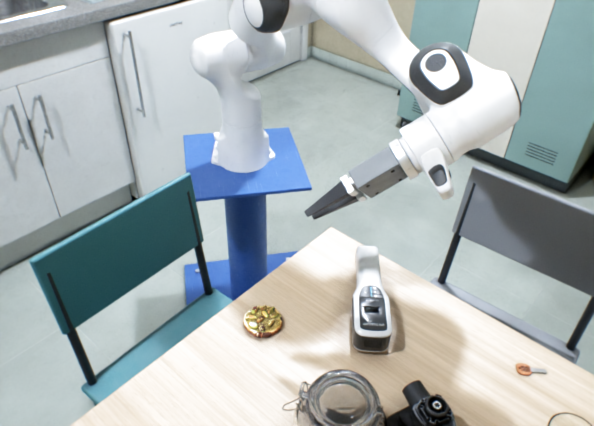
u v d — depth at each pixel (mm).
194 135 1655
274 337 934
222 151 1496
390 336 892
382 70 3445
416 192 2543
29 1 1875
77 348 1093
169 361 886
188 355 897
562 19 2170
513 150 2585
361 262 1009
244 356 900
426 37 2608
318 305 996
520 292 2052
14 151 1799
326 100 3262
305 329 951
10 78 1683
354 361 901
